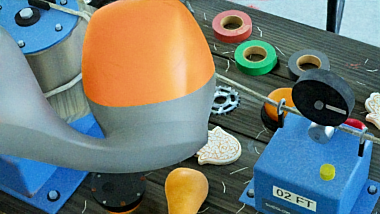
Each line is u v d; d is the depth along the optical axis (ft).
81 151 2.334
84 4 4.630
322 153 3.744
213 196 4.069
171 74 2.328
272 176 3.691
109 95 2.359
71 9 4.096
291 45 4.810
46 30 4.027
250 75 4.659
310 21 8.896
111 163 2.383
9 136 2.280
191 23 2.385
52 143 2.309
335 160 3.707
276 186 3.730
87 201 4.112
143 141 2.355
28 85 2.289
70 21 4.060
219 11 5.088
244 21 4.905
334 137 3.806
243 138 4.325
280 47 4.806
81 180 4.195
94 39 2.342
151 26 2.302
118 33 2.306
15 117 2.249
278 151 3.776
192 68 2.363
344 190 3.588
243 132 4.355
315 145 3.782
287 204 3.789
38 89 2.344
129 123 2.376
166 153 2.392
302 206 3.727
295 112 3.734
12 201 4.149
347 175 3.639
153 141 2.355
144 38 2.297
